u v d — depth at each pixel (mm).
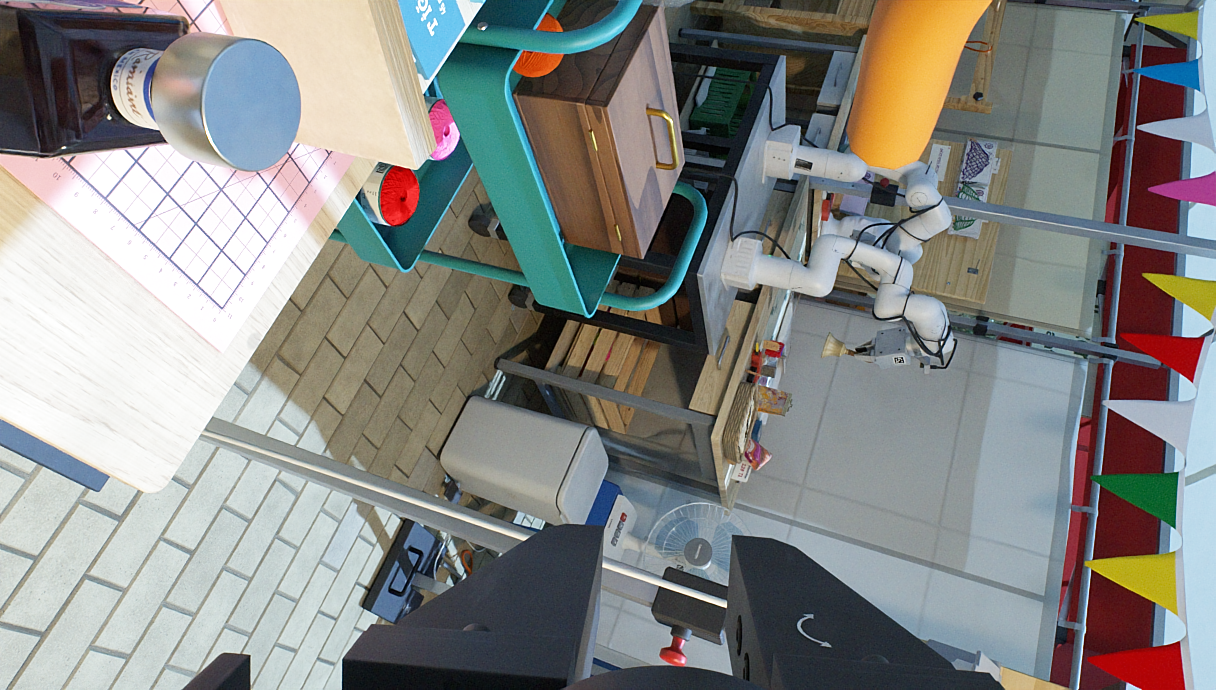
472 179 2139
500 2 747
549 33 681
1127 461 2881
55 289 385
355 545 2015
